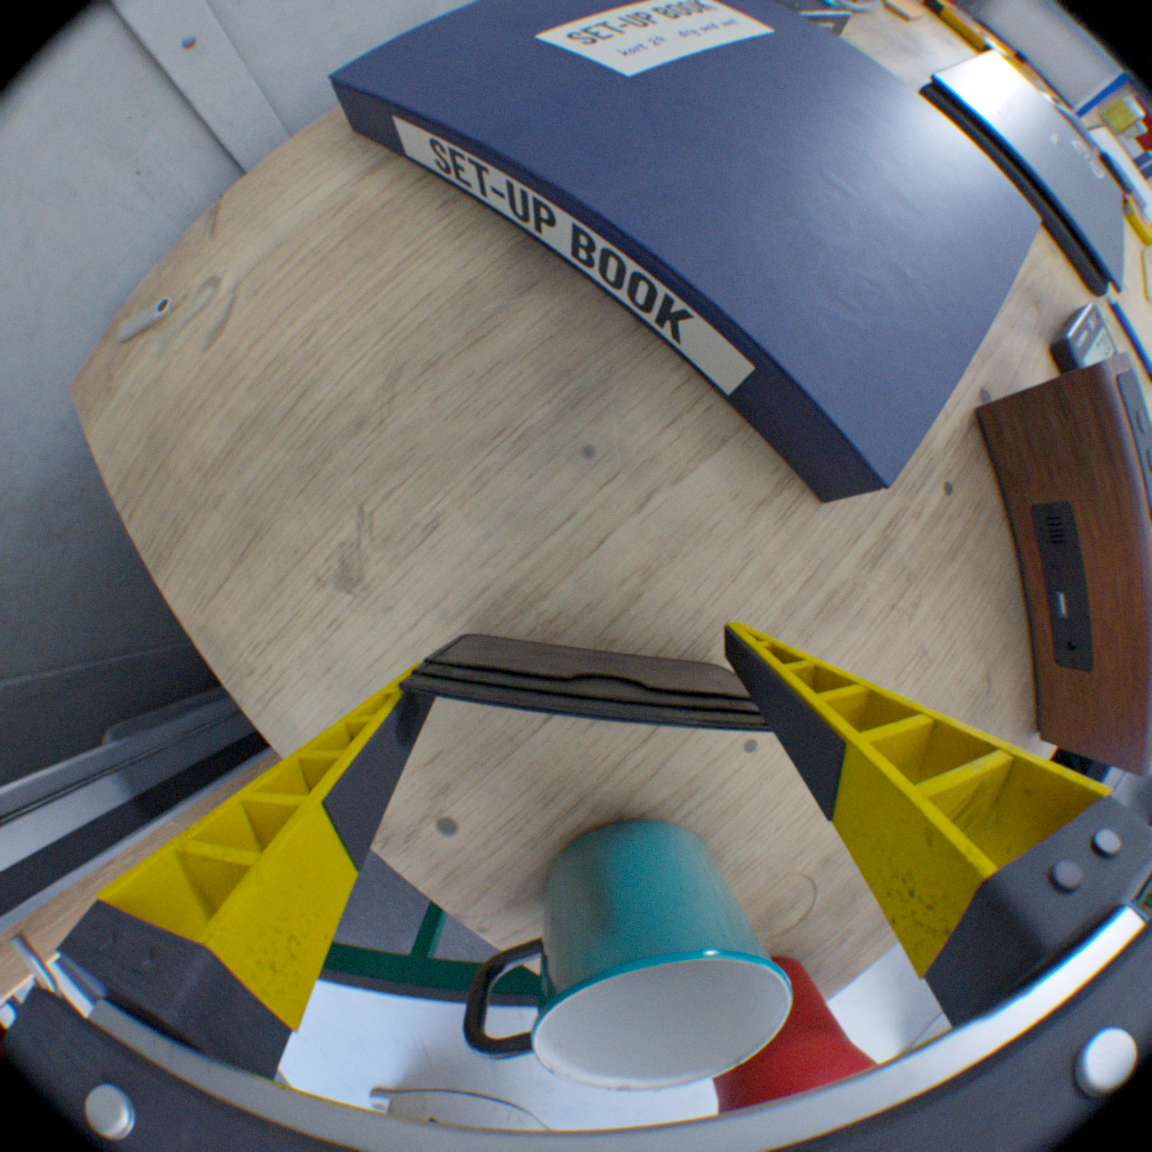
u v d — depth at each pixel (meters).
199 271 0.168
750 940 0.107
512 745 0.177
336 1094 0.228
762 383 0.147
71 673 0.370
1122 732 0.117
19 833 0.093
